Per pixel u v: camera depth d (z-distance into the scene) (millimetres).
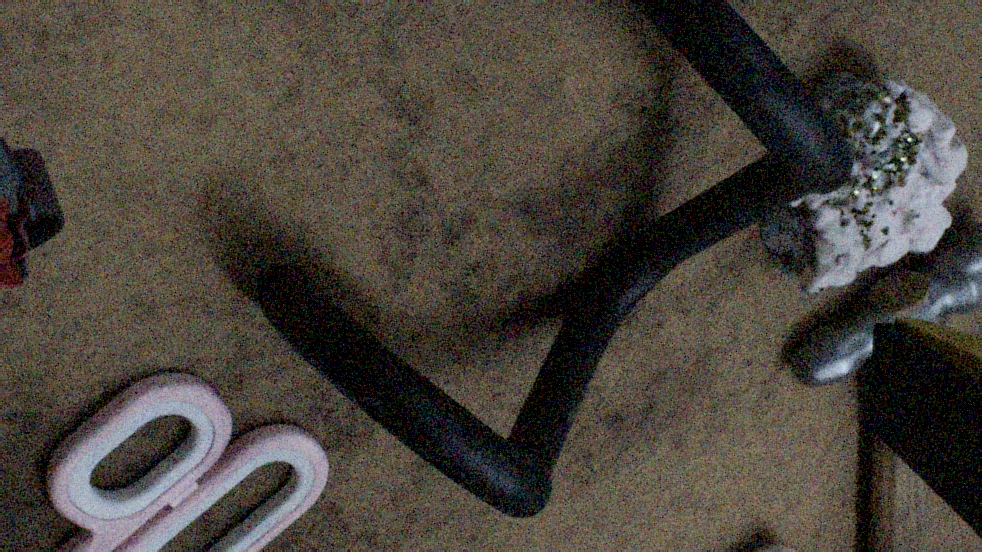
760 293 475
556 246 402
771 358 504
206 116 310
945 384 94
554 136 375
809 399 537
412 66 334
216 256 334
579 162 387
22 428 332
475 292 394
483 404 425
